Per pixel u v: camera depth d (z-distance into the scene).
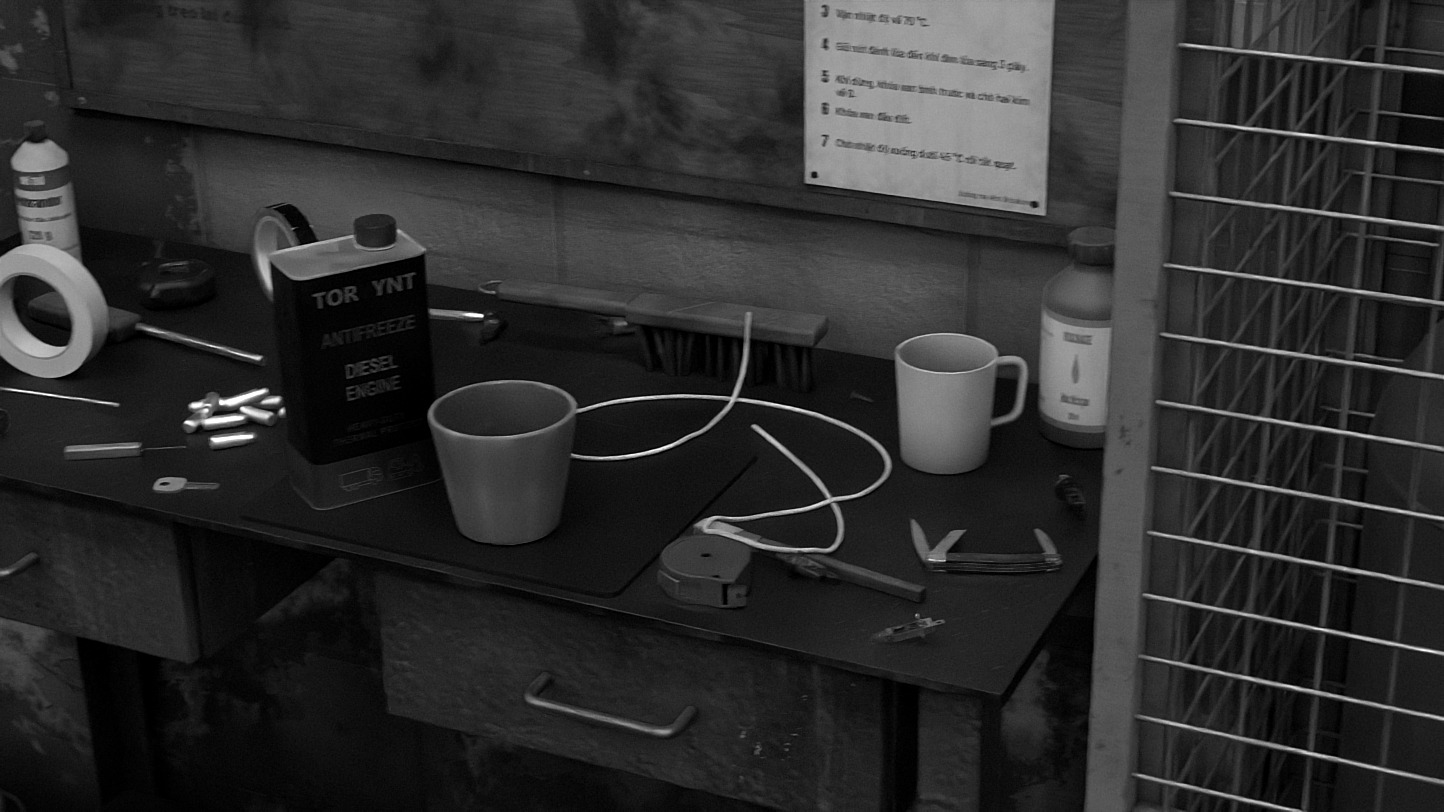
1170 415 1.338
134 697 2.666
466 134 2.204
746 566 1.727
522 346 2.154
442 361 2.127
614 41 2.100
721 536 1.766
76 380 2.105
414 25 2.182
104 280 2.320
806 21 2.011
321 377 1.816
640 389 2.065
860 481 1.897
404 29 2.189
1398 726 1.565
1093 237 1.896
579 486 1.889
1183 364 1.322
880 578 1.731
